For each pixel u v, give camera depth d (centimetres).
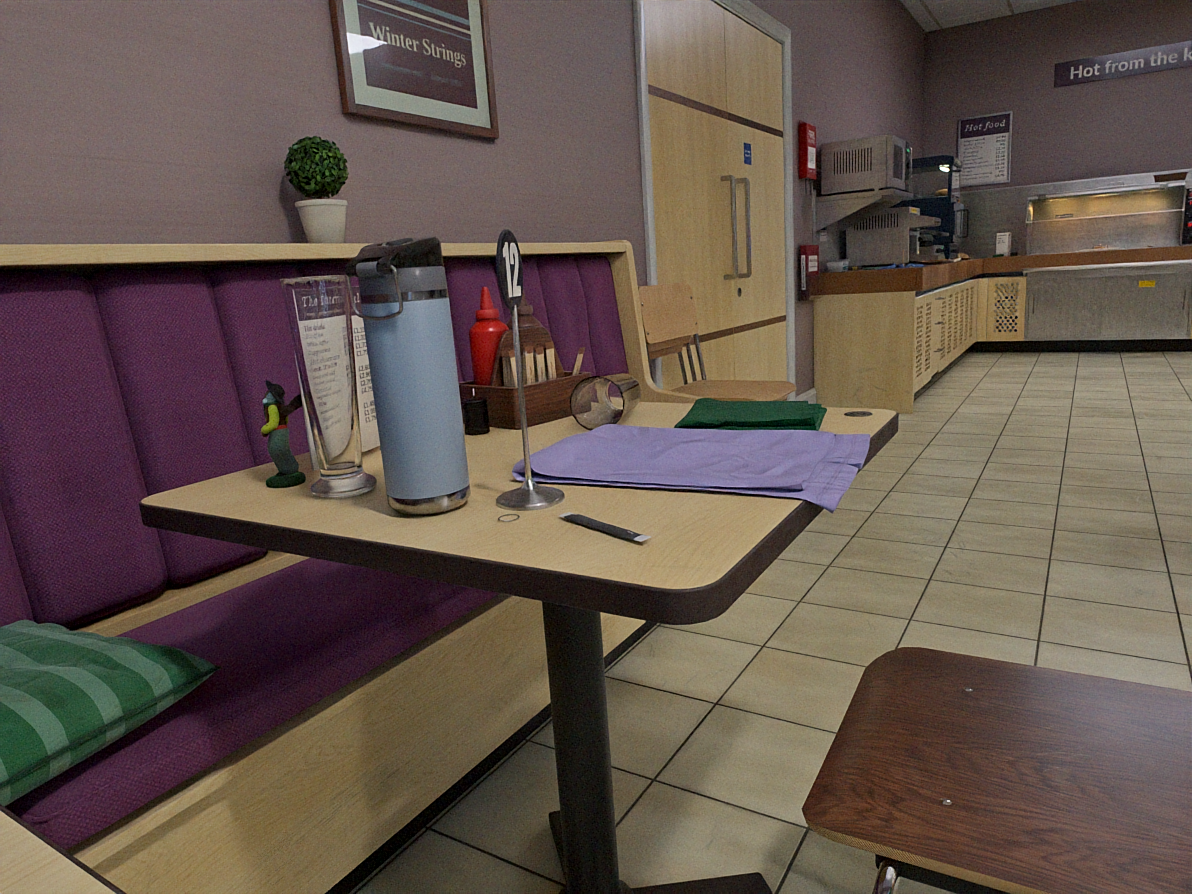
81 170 135.1
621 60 283.4
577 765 104.3
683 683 184.9
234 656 112.5
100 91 137.0
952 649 192.3
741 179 377.9
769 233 423.6
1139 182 686.9
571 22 255.7
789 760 153.7
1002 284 755.9
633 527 67.1
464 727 140.3
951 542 262.8
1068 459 354.0
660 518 69.0
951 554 252.4
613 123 281.2
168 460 134.2
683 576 55.7
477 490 82.4
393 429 72.0
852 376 491.8
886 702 91.1
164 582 134.2
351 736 118.1
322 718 110.2
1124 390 506.7
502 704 149.4
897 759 80.4
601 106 273.8
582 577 57.0
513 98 232.8
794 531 68.7
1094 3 676.9
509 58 230.2
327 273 165.3
